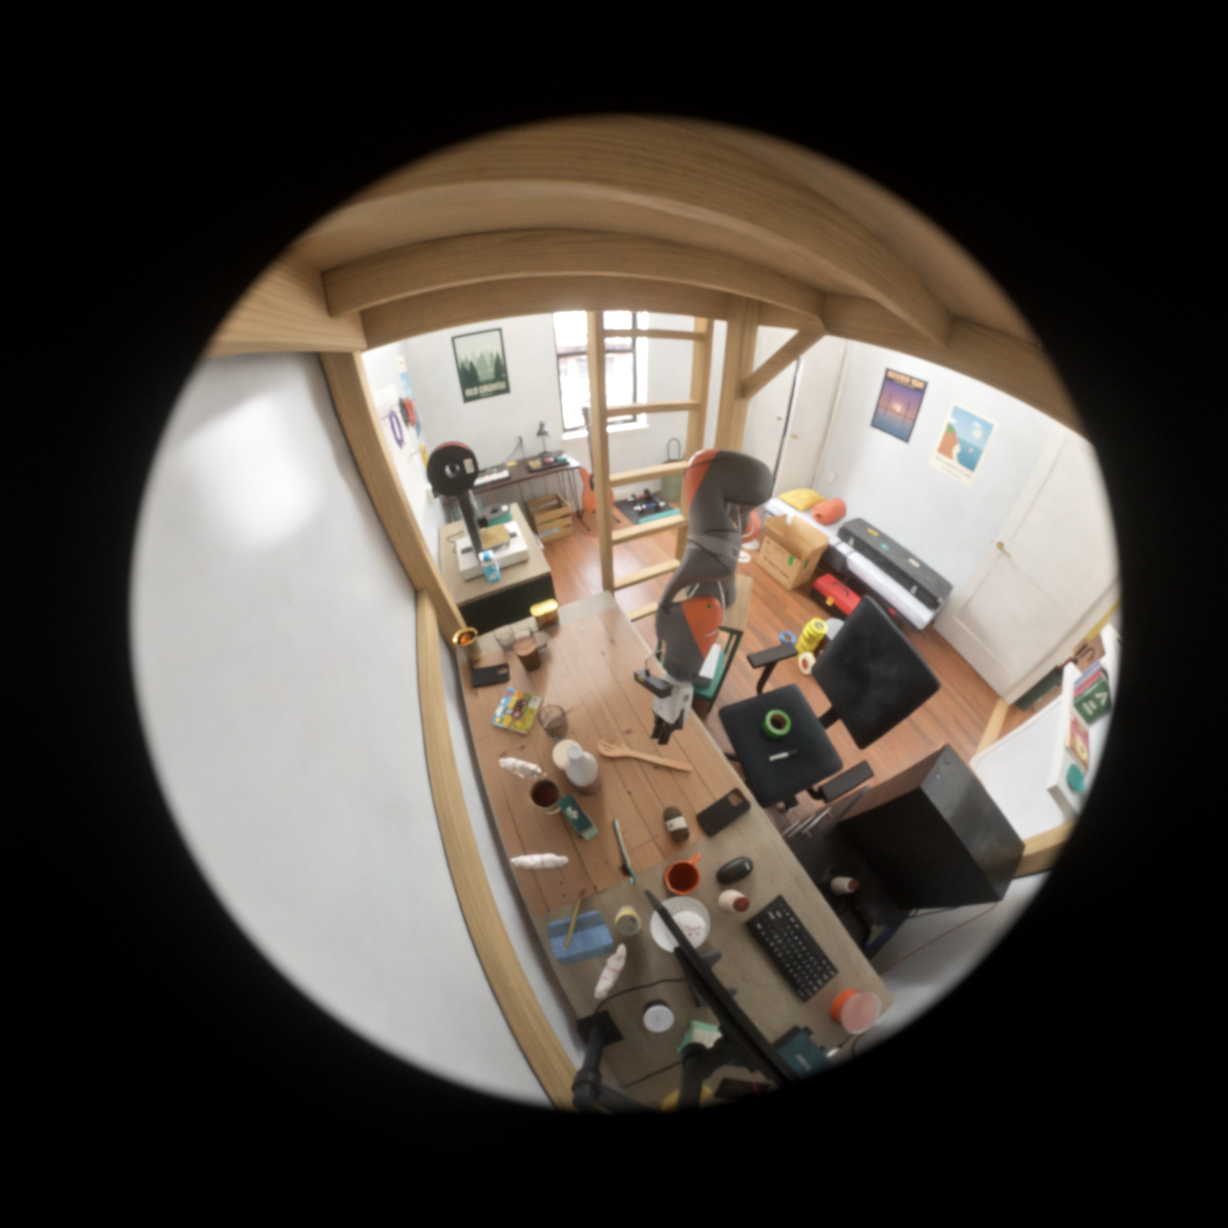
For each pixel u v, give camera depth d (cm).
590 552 287.2
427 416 210.9
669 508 341.6
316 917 15.0
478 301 59.1
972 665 184.5
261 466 27.3
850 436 243.3
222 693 16.6
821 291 59.2
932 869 51.9
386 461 69.9
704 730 97.2
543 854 71.5
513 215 26.4
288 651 29.4
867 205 14.1
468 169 8.8
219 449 18.3
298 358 35.0
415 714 66.3
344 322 34.2
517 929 55.5
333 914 17.2
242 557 23.1
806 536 248.9
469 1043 17.8
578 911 61.1
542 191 13.0
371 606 61.2
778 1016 37.9
